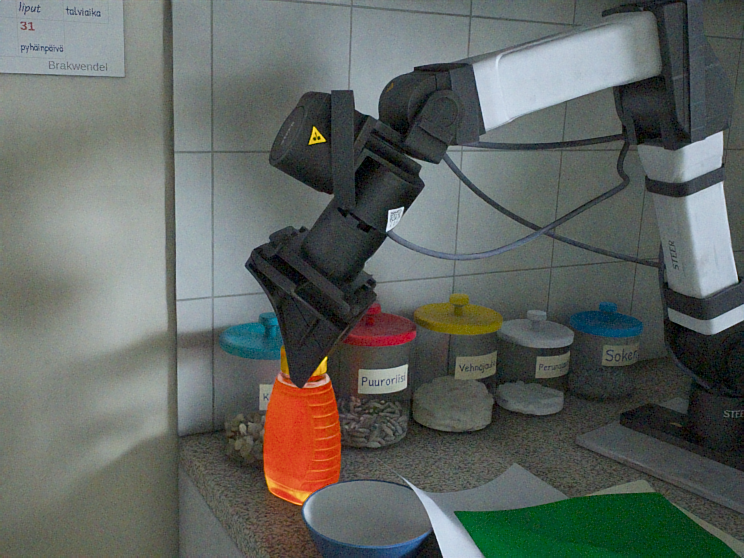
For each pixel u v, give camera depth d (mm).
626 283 1172
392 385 882
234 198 876
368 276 769
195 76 828
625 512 782
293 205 909
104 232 828
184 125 834
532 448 918
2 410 820
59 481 862
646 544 728
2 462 831
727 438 885
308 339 732
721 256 832
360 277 755
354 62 905
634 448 907
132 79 808
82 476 873
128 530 911
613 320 1077
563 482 843
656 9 728
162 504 923
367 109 925
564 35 730
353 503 726
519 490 817
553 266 1102
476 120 692
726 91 761
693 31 732
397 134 680
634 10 782
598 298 1153
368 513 726
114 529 903
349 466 858
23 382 823
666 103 759
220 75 840
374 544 698
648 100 781
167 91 826
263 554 699
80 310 834
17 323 808
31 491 851
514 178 1040
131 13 794
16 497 845
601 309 1065
